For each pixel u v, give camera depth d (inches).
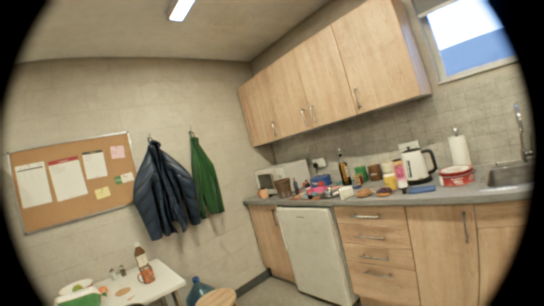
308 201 69.97
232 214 94.16
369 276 60.68
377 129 73.93
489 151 52.25
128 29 63.22
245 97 101.15
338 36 64.30
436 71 59.82
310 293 77.24
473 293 41.22
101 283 60.30
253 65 111.83
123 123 74.19
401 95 55.49
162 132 81.92
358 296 68.97
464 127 55.77
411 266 51.41
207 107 94.73
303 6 76.29
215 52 94.06
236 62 107.80
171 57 87.85
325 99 71.97
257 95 95.07
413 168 56.17
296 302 77.69
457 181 45.66
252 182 102.77
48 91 61.24
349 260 64.84
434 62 60.49
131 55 77.52
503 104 47.83
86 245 62.19
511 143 47.93
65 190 60.78
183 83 89.75
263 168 107.88
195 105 91.54
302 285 79.53
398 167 51.36
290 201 75.89
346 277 66.54
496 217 37.07
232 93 103.62
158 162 75.38
